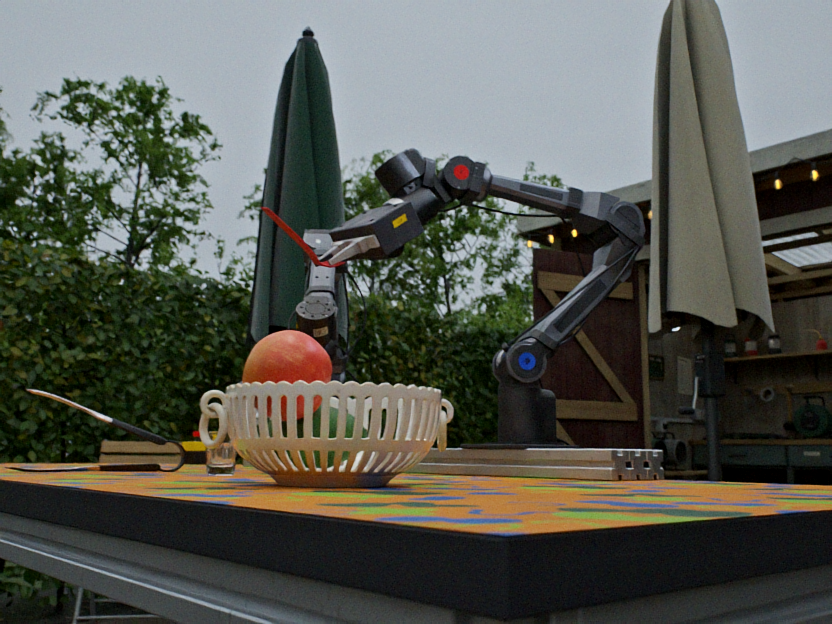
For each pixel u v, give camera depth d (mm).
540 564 334
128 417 3948
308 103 3194
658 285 2593
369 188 25935
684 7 2793
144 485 746
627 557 372
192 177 24770
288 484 755
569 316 1270
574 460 1093
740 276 2503
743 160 2603
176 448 3684
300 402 730
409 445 737
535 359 1231
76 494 683
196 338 4178
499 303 25994
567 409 4972
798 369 6647
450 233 25785
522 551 328
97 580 653
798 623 487
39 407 4073
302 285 2962
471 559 335
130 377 3942
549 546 339
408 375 5525
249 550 466
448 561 345
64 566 712
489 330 5570
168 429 4221
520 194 1297
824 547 500
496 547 325
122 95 23591
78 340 3853
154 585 582
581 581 349
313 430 771
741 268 2510
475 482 932
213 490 666
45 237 21536
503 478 1105
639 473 1085
